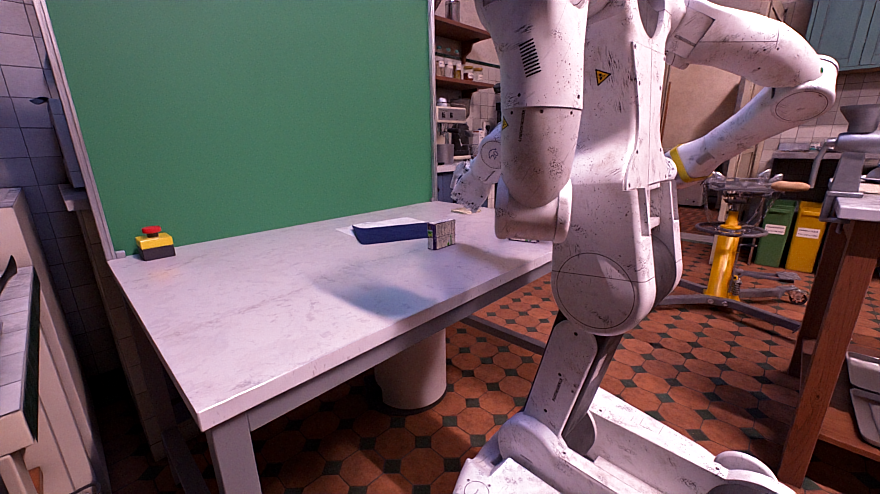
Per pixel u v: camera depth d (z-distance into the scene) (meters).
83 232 1.275
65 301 1.457
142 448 1.314
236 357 0.514
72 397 1.032
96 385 1.574
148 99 0.969
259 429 1.392
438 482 1.164
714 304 2.216
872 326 2.053
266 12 1.131
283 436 1.357
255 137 1.174
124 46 0.918
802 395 1.069
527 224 0.465
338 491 1.140
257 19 1.117
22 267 0.913
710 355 1.810
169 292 0.745
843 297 0.968
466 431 1.365
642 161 0.562
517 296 2.525
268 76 1.169
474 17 2.787
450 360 1.806
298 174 1.297
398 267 0.868
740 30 0.647
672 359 1.783
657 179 0.616
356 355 0.559
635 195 0.520
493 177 0.797
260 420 0.477
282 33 1.175
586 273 0.593
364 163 1.484
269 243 1.095
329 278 0.806
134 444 1.333
